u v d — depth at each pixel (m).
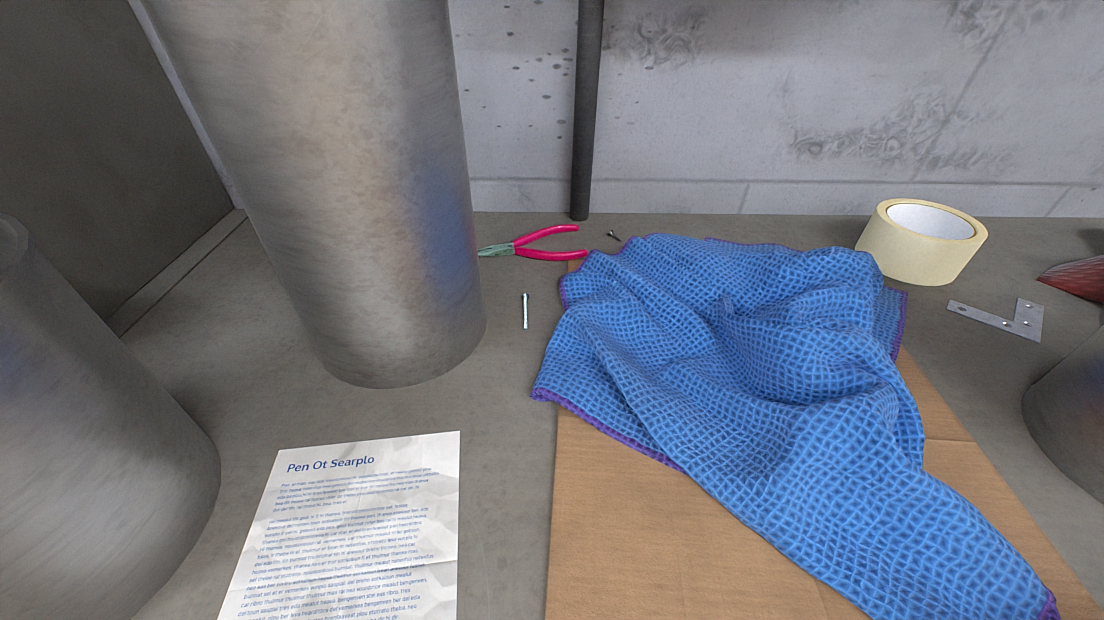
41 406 0.180
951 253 0.426
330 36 0.196
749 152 0.519
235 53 0.193
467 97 0.483
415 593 0.241
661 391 0.321
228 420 0.326
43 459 0.182
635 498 0.278
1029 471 0.297
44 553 0.189
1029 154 0.516
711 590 0.239
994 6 0.422
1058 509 0.278
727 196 0.557
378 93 0.219
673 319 0.391
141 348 0.381
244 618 0.232
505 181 0.547
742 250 0.491
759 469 0.266
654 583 0.242
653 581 0.243
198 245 0.505
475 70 0.465
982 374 0.363
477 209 0.573
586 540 0.259
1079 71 0.458
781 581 0.243
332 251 0.262
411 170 0.251
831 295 0.340
